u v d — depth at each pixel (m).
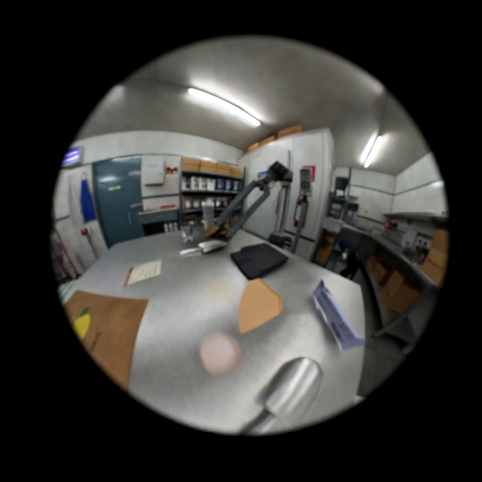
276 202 1.399
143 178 0.888
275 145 1.172
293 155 1.026
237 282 0.237
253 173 1.624
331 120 0.486
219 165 1.453
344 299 0.151
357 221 1.619
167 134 0.803
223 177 1.700
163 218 1.126
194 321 0.119
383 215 0.981
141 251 0.278
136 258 0.227
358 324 0.076
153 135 0.643
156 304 0.120
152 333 0.064
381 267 0.628
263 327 0.126
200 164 1.236
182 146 1.112
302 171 0.600
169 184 1.274
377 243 1.192
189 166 1.128
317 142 0.709
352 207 1.472
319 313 0.137
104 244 0.550
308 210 1.107
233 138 1.436
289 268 0.302
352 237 1.793
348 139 0.638
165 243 0.387
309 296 0.187
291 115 0.673
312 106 0.406
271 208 1.500
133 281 0.138
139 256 0.244
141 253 0.265
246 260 0.326
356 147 0.683
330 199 1.153
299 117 0.668
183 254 0.283
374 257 0.913
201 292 0.189
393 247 0.469
